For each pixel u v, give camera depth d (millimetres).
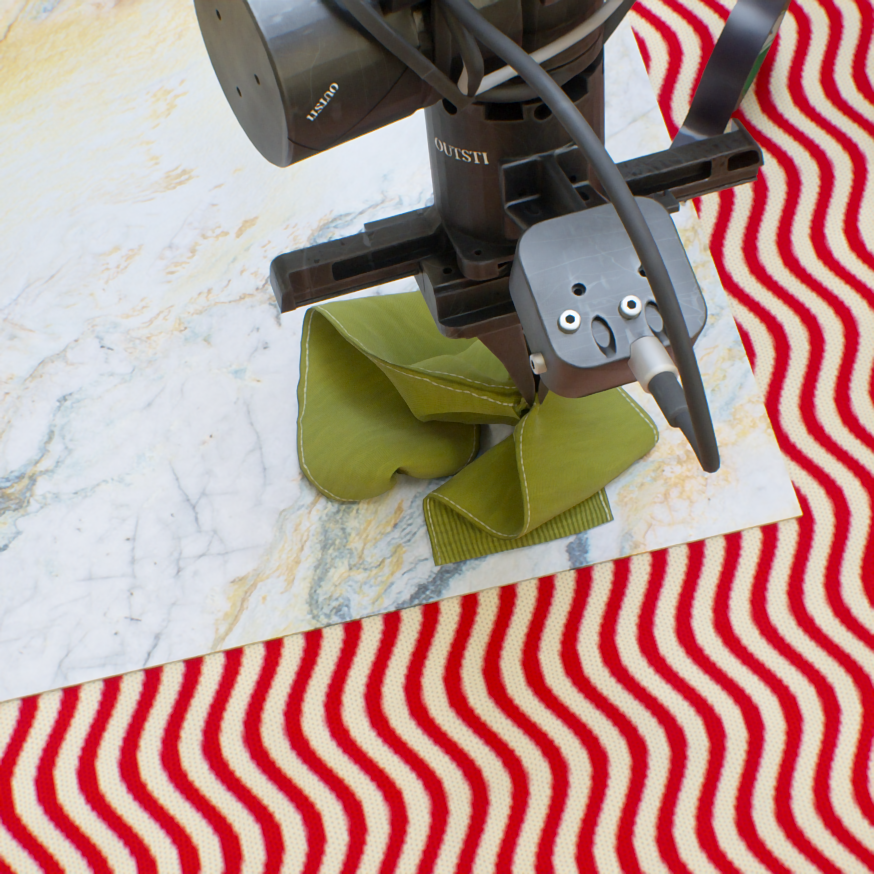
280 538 606
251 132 449
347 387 628
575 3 441
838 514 624
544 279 440
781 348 650
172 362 631
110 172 662
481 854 569
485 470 605
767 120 691
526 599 605
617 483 621
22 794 569
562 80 454
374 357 599
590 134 370
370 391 627
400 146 674
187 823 568
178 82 680
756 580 612
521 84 445
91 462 614
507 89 440
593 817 576
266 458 618
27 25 687
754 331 652
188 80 681
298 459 612
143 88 678
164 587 597
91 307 639
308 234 656
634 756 585
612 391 627
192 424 622
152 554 601
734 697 595
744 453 629
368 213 661
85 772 573
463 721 586
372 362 633
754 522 618
